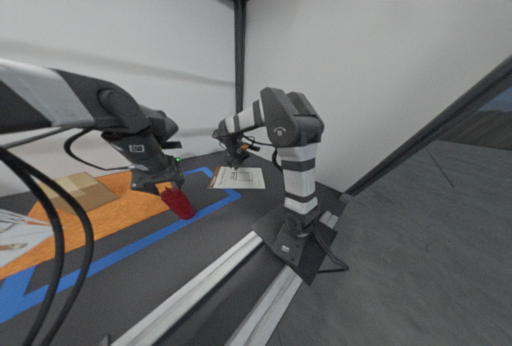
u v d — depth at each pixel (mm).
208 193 516
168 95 546
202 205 456
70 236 326
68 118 101
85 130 149
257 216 429
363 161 466
